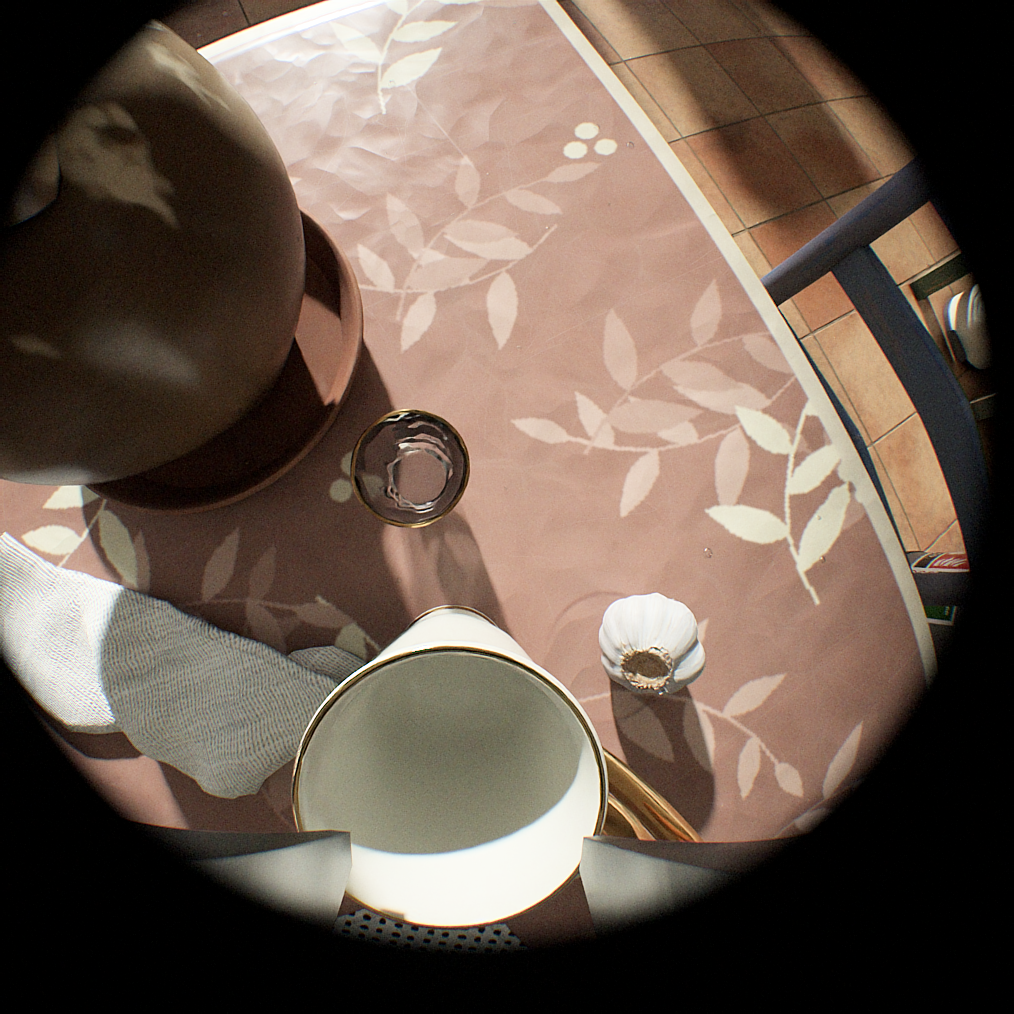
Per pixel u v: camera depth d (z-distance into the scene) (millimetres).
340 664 219
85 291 93
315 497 242
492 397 257
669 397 259
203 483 234
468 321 264
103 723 207
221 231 118
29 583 217
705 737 227
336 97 289
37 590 217
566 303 268
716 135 1207
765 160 1200
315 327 253
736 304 267
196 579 232
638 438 255
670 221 276
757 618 239
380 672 119
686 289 269
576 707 117
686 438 255
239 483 226
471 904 111
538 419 256
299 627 230
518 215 278
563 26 303
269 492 242
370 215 274
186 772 196
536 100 293
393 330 261
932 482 1046
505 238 275
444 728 201
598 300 269
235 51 289
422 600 235
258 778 193
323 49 294
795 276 392
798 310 1114
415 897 112
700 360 262
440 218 276
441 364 259
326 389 247
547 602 238
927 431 336
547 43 300
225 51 289
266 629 229
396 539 240
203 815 208
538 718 169
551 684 118
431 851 133
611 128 288
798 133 1232
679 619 198
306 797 112
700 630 238
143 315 107
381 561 238
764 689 232
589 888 87
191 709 197
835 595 240
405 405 254
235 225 122
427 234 274
